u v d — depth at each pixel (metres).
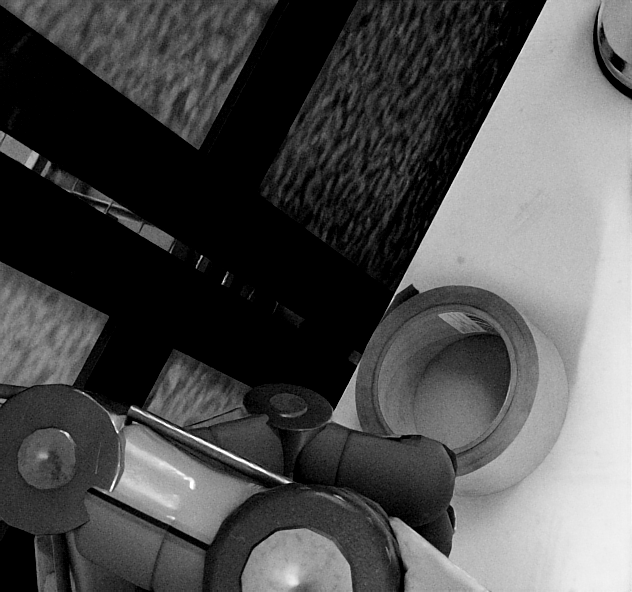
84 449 0.152
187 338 1.002
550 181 0.738
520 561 0.669
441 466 0.205
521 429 0.646
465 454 0.658
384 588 0.142
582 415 0.679
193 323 1.001
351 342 1.172
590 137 0.734
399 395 0.720
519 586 0.665
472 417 0.712
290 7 0.963
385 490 0.204
